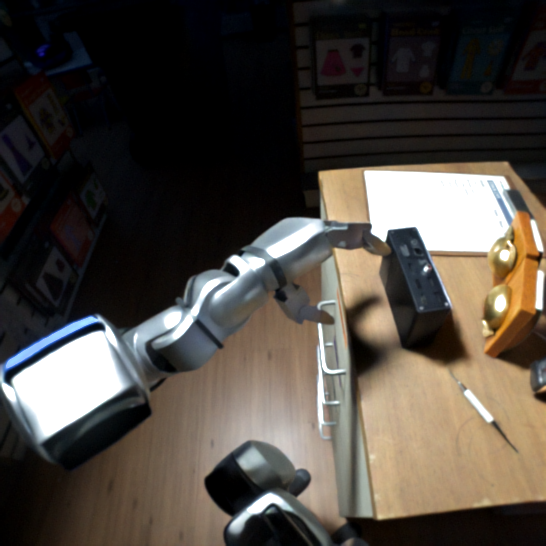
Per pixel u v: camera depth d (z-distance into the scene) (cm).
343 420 64.1
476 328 43.6
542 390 34.6
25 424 15.2
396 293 43.6
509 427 34.9
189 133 214.8
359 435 43.8
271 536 33.8
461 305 46.2
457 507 30.8
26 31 440.1
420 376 40.7
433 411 37.7
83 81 257.1
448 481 32.5
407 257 41.5
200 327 29.5
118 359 17.6
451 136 169.2
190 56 175.0
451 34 121.3
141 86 189.0
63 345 17.8
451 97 151.8
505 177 62.5
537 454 32.7
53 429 13.7
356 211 60.5
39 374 16.1
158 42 165.8
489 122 161.4
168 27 158.7
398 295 42.9
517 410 35.9
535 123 160.3
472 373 39.8
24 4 418.4
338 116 162.0
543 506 84.9
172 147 237.2
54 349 17.6
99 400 15.1
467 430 35.6
